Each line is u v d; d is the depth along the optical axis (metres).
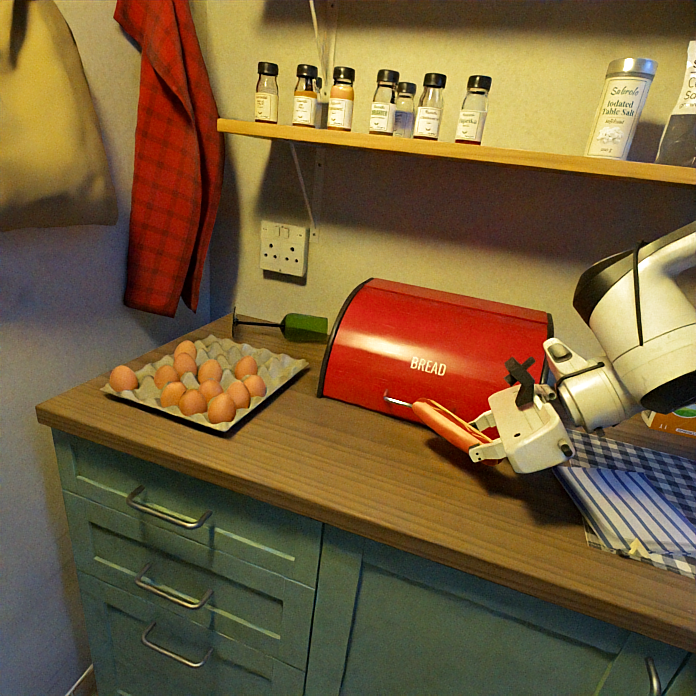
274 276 1.151
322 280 1.111
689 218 0.827
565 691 0.590
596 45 0.786
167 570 0.789
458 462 0.696
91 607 0.907
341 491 0.605
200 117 0.873
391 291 0.897
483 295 0.996
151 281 0.943
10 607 0.849
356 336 0.811
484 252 0.964
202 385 0.726
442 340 0.779
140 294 0.939
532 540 0.562
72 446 0.751
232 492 0.657
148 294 0.949
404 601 0.629
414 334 0.793
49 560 0.913
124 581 0.834
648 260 0.469
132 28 0.799
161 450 0.647
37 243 0.736
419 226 0.990
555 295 0.947
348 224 1.041
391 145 0.737
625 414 0.547
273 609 0.730
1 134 0.557
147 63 0.818
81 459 0.760
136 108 0.862
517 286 0.966
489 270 0.974
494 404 0.664
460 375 0.749
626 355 0.477
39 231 0.735
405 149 0.732
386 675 0.695
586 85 0.809
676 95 0.774
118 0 0.762
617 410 0.542
